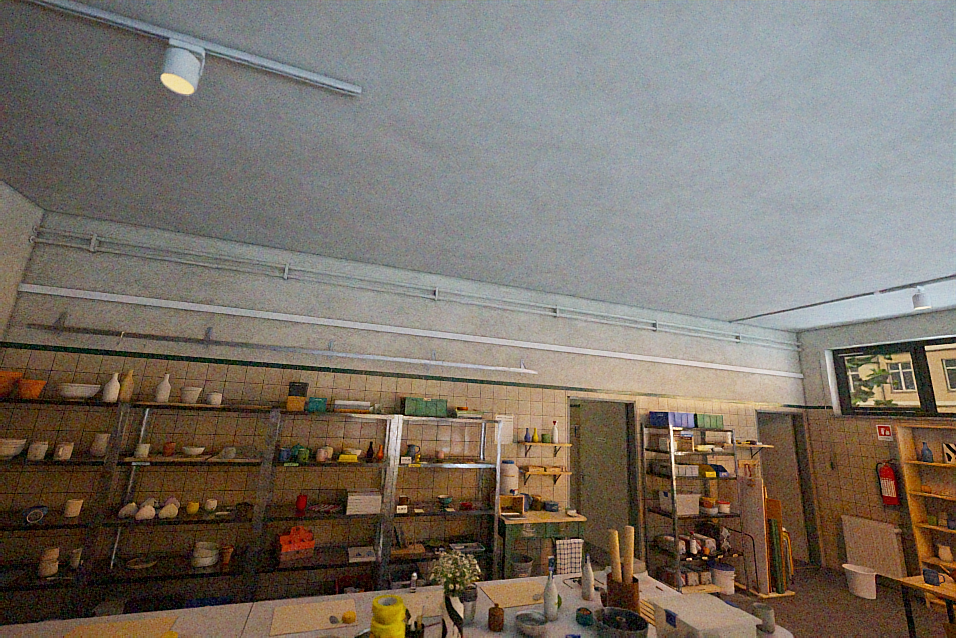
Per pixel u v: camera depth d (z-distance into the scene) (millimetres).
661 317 5530
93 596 3085
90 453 3114
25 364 3215
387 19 1588
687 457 5215
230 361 3691
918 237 3116
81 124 2314
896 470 5097
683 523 4997
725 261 3765
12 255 3179
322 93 1984
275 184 2841
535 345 4760
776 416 6399
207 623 1969
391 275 4363
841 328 5837
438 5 1522
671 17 1521
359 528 3782
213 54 1754
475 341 4522
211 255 3758
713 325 5829
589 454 5757
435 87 1909
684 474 4663
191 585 3291
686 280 4322
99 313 3438
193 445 3478
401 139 2292
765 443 6498
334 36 1673
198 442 3494
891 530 4975
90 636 1813
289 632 1921
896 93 1810
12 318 3243
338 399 3940
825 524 5724
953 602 4377
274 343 3846
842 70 1708
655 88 1849
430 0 1505
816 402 6016
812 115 1961
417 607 2224
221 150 2484
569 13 1526
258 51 1765
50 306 3338
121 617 1985
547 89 1886
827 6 1454
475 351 4518
